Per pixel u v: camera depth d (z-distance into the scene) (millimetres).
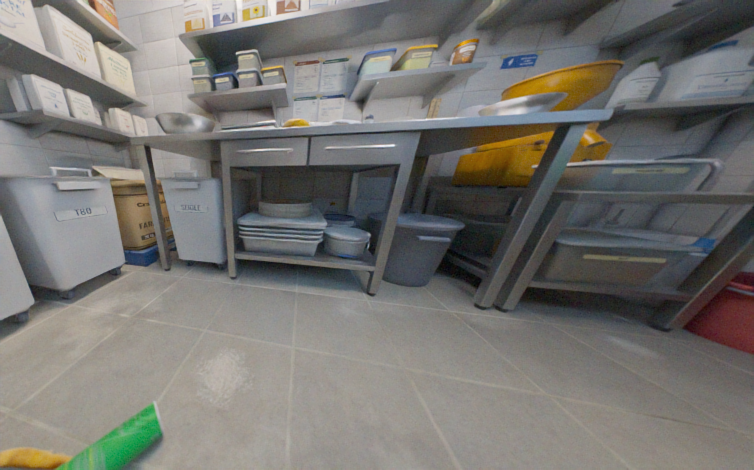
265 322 656
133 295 809
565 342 578
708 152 877
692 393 439
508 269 654
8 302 574
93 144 1299
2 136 907
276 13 877
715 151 863
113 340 580
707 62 727
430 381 463
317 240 807
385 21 872
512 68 936
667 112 830
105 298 788
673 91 783
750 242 506
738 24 712
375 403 417
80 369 490
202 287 871
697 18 682
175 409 405
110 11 1088
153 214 912
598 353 541
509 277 686
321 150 641
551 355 534
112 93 1178
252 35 958
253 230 860
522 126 524
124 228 1029
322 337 593
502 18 854
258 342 574
